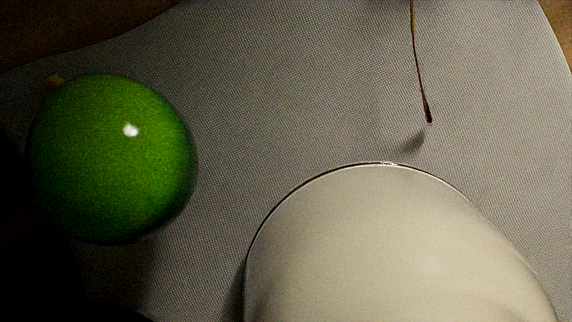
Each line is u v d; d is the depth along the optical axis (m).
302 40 0.413
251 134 0.420
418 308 0.253
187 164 0.345
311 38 0.413
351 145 0.424
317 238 0.309
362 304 0.267
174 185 0.338
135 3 0.406
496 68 0.422
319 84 0.418
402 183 0.356
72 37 0.407
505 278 0.281
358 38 0.415
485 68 0.421
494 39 0.419
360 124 0.423
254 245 0.398
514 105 0.425
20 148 0.414
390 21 0.414
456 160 0.429
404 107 0.422
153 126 0.333
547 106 0.426
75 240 0.424
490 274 0.278
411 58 0.418
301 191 0.394
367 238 0.291
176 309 0.434
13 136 0.413
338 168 0.405
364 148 0.425
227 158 0.422
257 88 0.416
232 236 0.429
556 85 0.425
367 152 0.425
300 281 0.291
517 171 0.432
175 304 0.434
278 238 0.350
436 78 0.421
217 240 0.429
